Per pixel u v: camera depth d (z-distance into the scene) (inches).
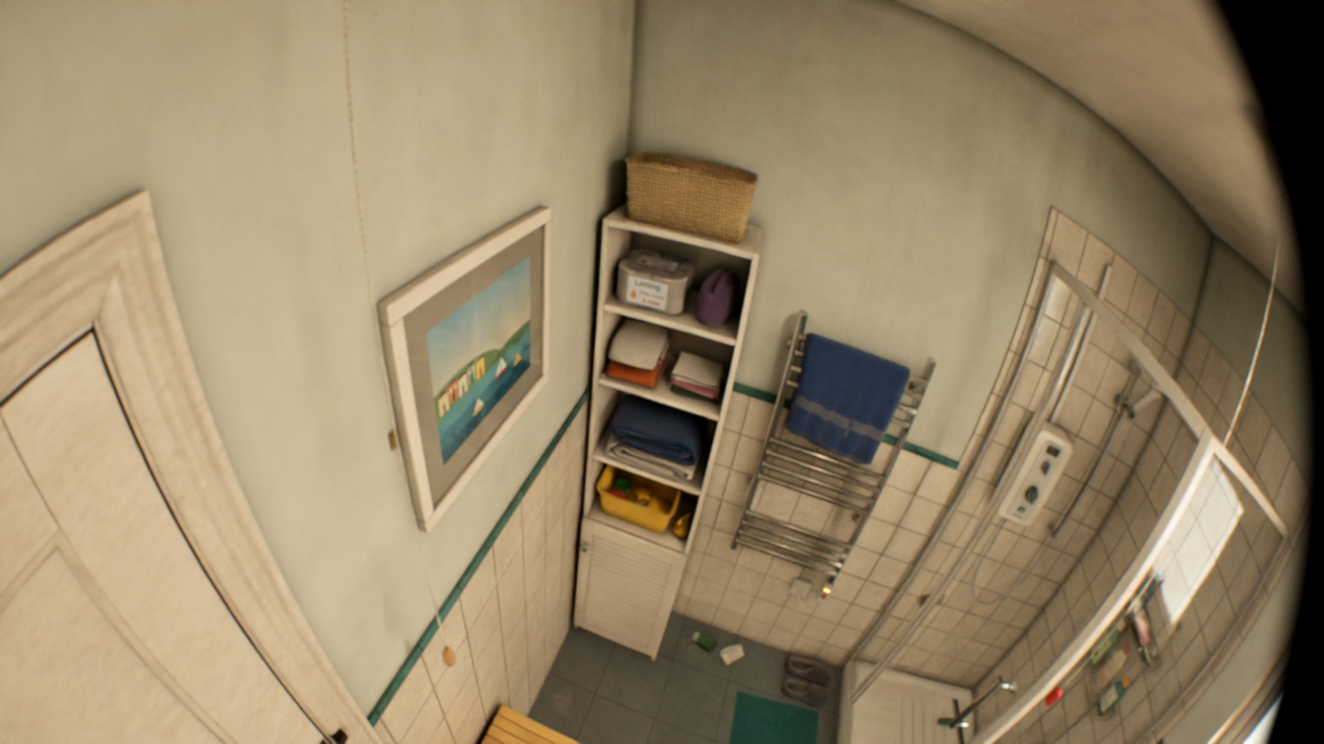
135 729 12.68
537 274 38.77
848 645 76.74
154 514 13.35
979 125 32.33
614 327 61.54
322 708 24.45
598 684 81.87
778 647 85.26
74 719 9.69
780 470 62.48
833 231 48.00
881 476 55.29
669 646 87.50
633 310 53.47
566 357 51.85
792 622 80.37
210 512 15.49
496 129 28.32
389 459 27.21
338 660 25.96
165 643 14.14
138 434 12.28
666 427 62.75
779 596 78.75
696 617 91.18
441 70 21.82
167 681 14.33
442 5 19.91
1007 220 35.19
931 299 45.12
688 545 66.75
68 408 9.42
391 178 21.32
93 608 11.05
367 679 29.35
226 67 11.41
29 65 4.72
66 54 5.78
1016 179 32.30
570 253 45.62
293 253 17.27
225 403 15.85
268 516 19.15
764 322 57.85
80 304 8.99
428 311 26.53
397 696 33.22
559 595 75.15
